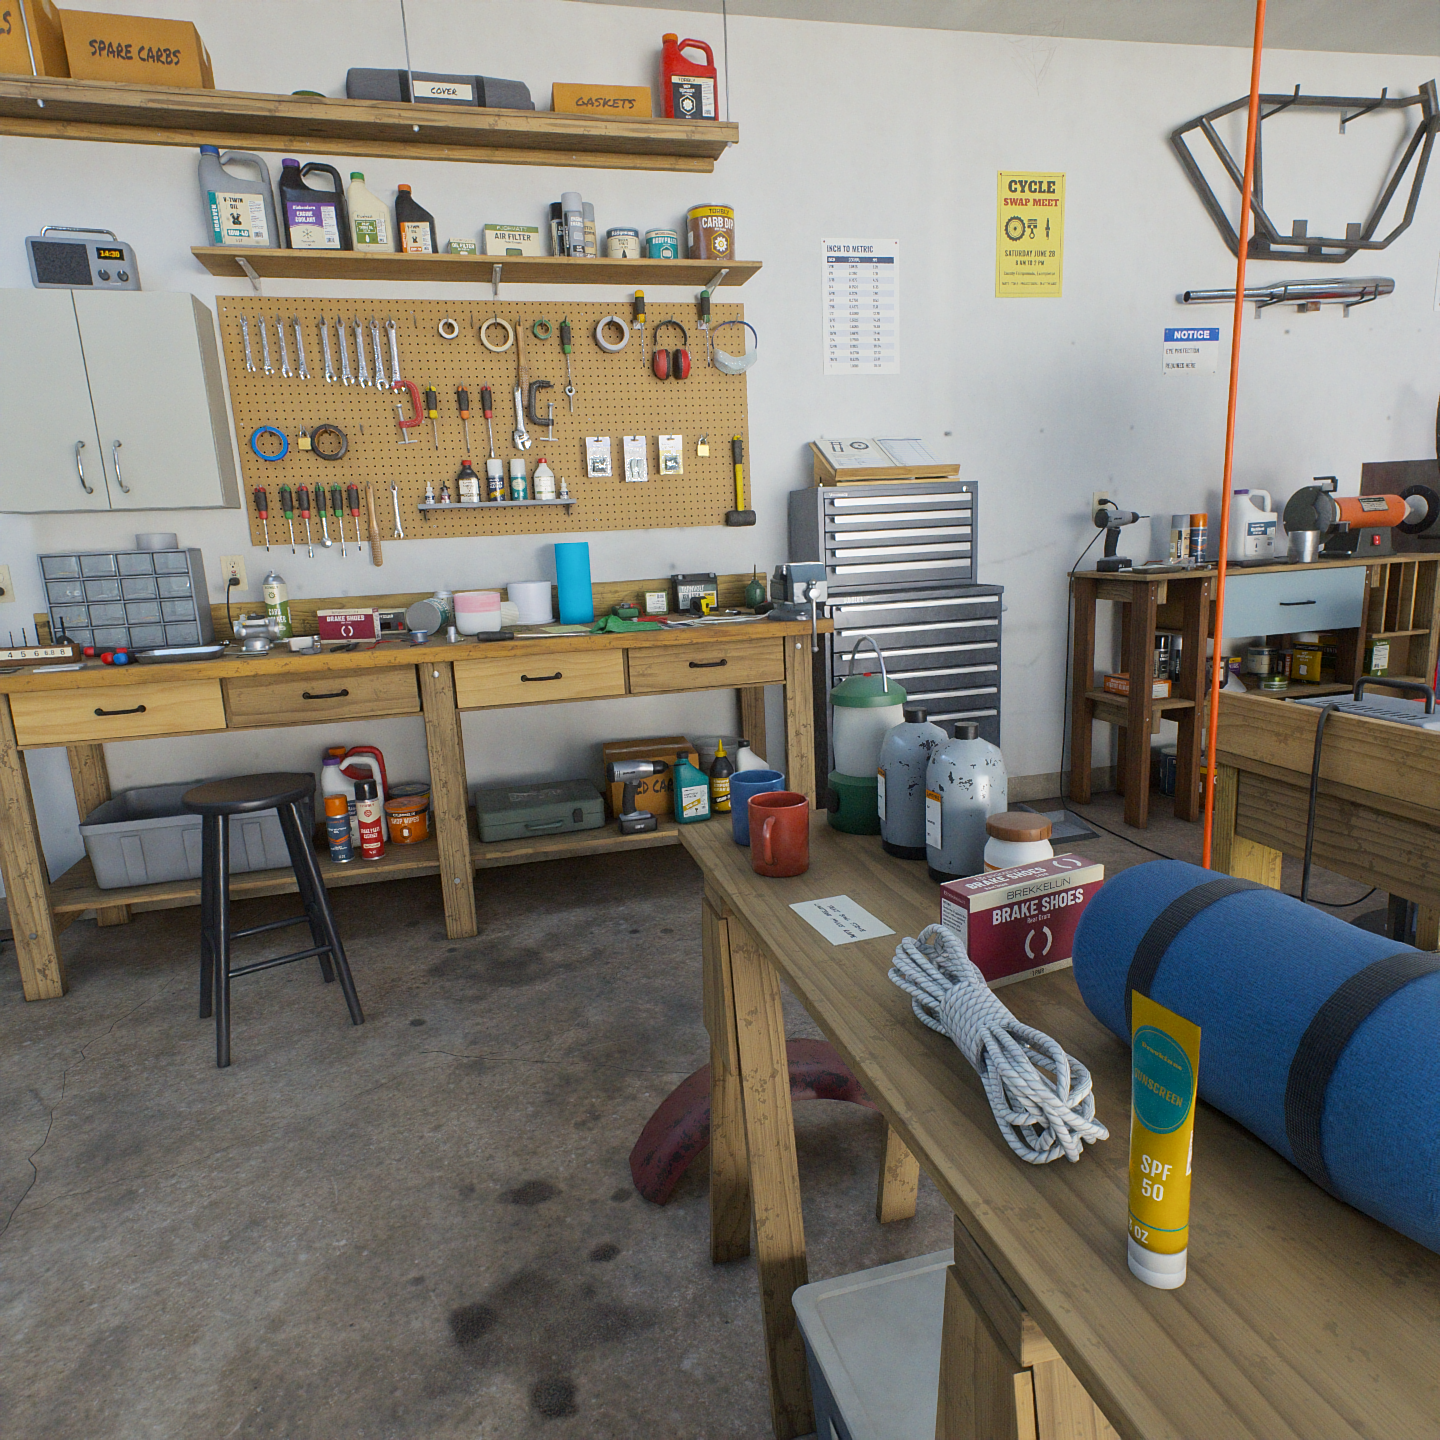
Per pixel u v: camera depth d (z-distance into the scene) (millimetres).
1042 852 1092
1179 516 3889
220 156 2933
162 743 3272
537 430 3363
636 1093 2120
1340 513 3819
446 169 3175
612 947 2867
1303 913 705
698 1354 1454
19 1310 1620
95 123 2904
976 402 3760
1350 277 3962
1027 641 3999
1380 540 3859
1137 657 3616
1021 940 958
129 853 2827
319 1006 2596
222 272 3030
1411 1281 586
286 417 3169
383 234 2983
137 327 2839
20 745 2609
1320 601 3698
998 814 1140
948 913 954
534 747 3578
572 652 2902
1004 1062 698
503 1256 1667
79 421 2846
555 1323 1523
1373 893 3016
